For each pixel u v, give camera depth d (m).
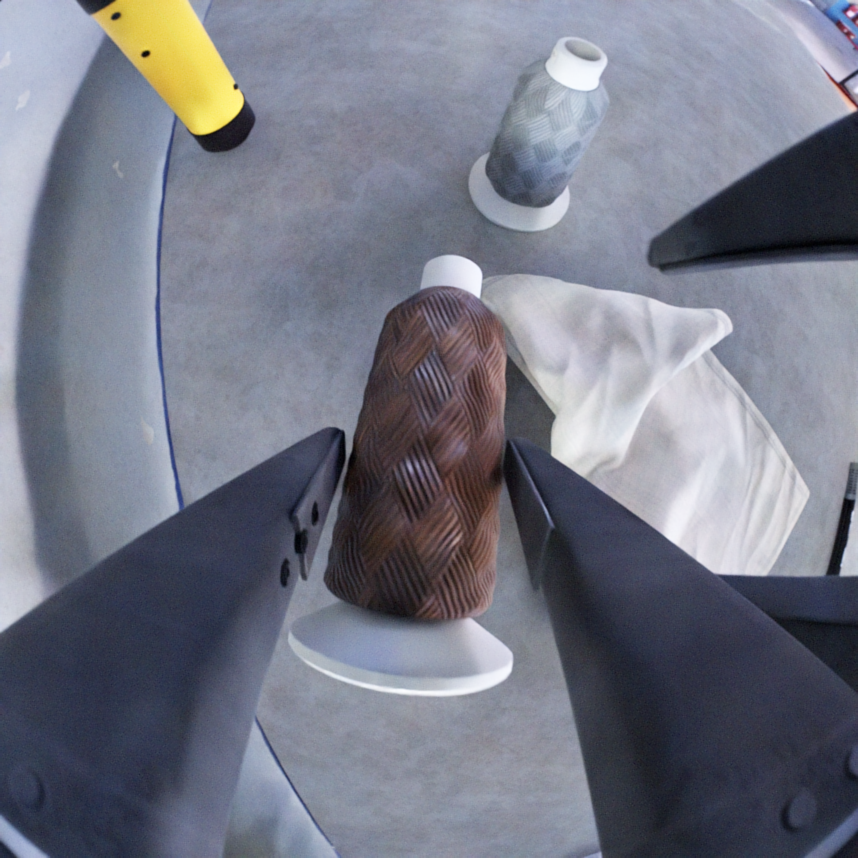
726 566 0.195
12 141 0.155
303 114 0.183
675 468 0.176
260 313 0.191
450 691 0.067
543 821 0.218
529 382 0.196
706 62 0.181
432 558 0.079
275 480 0.070
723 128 0.187
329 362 0.193
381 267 0.191
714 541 0.191
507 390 0.196
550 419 0.197
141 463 0.466
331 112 0.184
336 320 0.192
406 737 0.208
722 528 0.192
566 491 0.074
